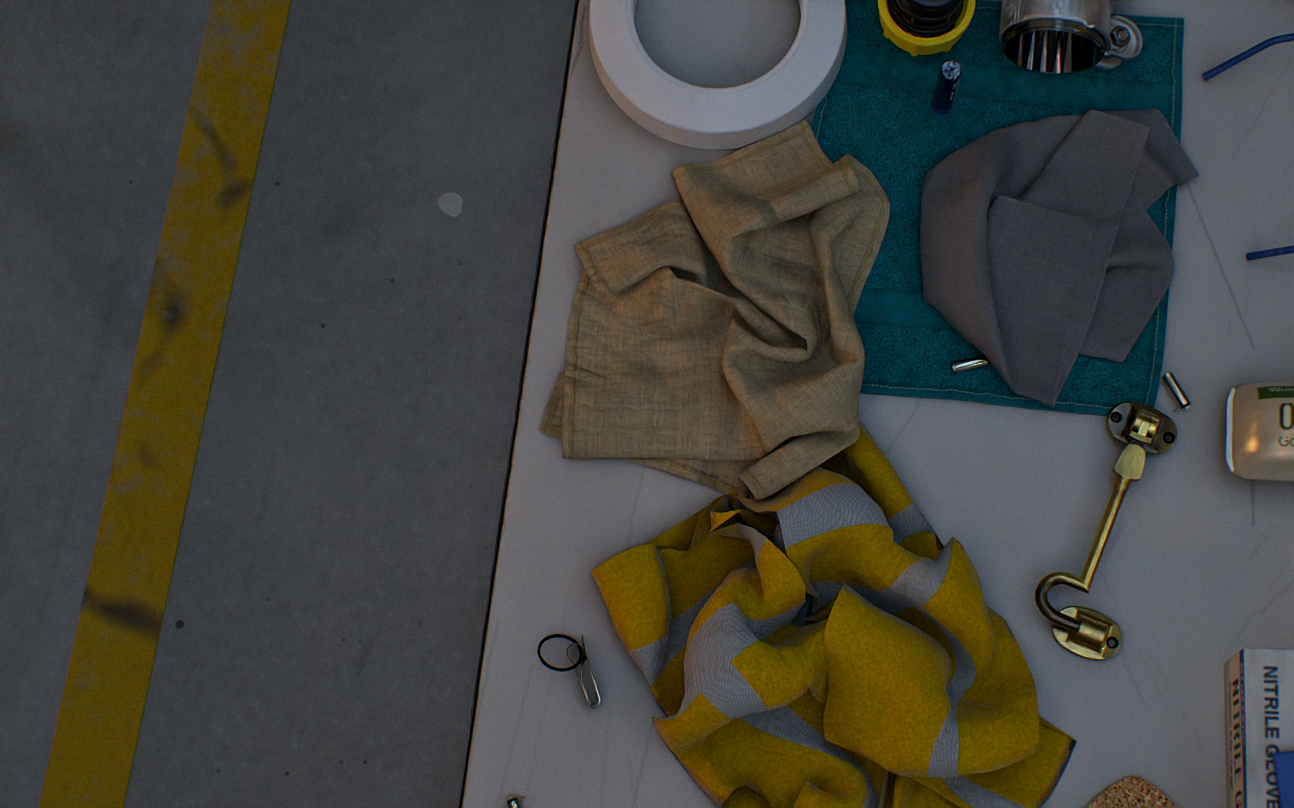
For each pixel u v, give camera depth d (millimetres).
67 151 2840
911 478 2022
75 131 2844
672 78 2047
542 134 2846
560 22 2873
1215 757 1978
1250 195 2071
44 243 2818
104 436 2774
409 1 2877
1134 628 1999
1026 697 1953
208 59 2861
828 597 1995
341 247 2819
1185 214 2067
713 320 2032
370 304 2806
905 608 1986
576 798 1970
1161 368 2041
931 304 2034
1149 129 2073
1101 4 2029
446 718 2714
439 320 2802
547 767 1974
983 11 2097
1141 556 2010
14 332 2797
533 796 1970
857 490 1976
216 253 2816
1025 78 2086
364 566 2747
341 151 2841
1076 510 2017
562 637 1993
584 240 2055
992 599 2003
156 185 2832
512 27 2871
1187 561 2009
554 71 2861
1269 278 2057
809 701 1978
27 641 2728
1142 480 2022
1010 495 2020
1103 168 2062
